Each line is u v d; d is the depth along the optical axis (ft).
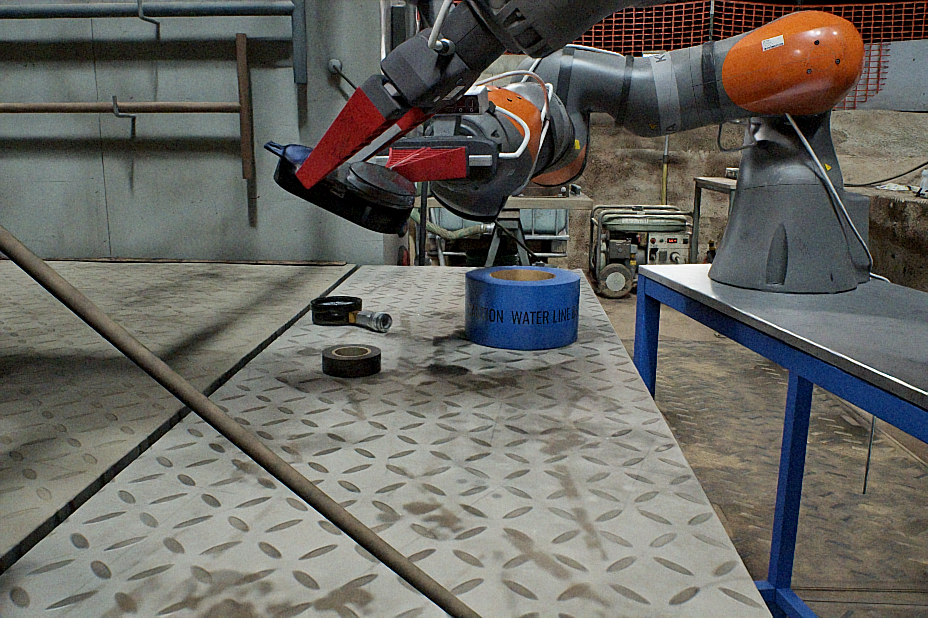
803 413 5.133
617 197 22.568
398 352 2.864
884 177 13.687
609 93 4.145
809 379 3.054
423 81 1.742
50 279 0.764
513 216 9.984
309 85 4.671
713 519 1.610
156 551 1.469
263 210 4.851
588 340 3.054
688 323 15.330
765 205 4.073
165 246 4.942
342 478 1.797
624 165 22.750
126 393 2.381
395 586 1.362
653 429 2.114
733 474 8.342
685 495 1.720
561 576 1.394
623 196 22.554
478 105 2.646
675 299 4.335
